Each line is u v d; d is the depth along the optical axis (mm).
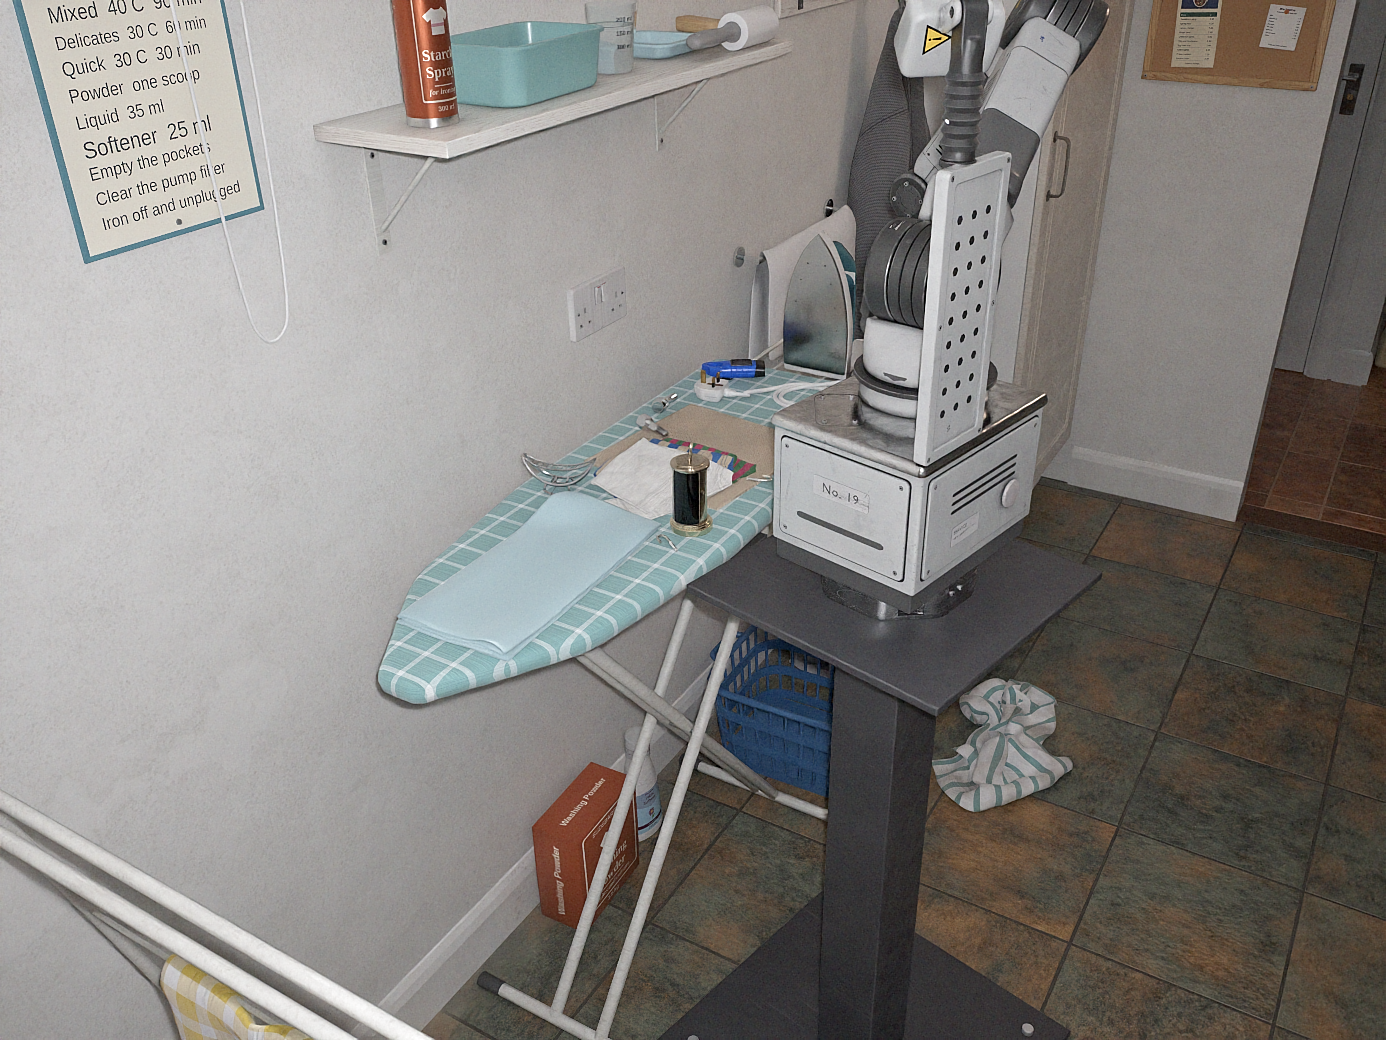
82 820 1328
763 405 1988
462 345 1680
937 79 2676
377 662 1688
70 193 1140
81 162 1141
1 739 1220
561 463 1816
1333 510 3429
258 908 1602
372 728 1713
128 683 1336
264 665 1505
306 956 1710
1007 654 1373
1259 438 3841
